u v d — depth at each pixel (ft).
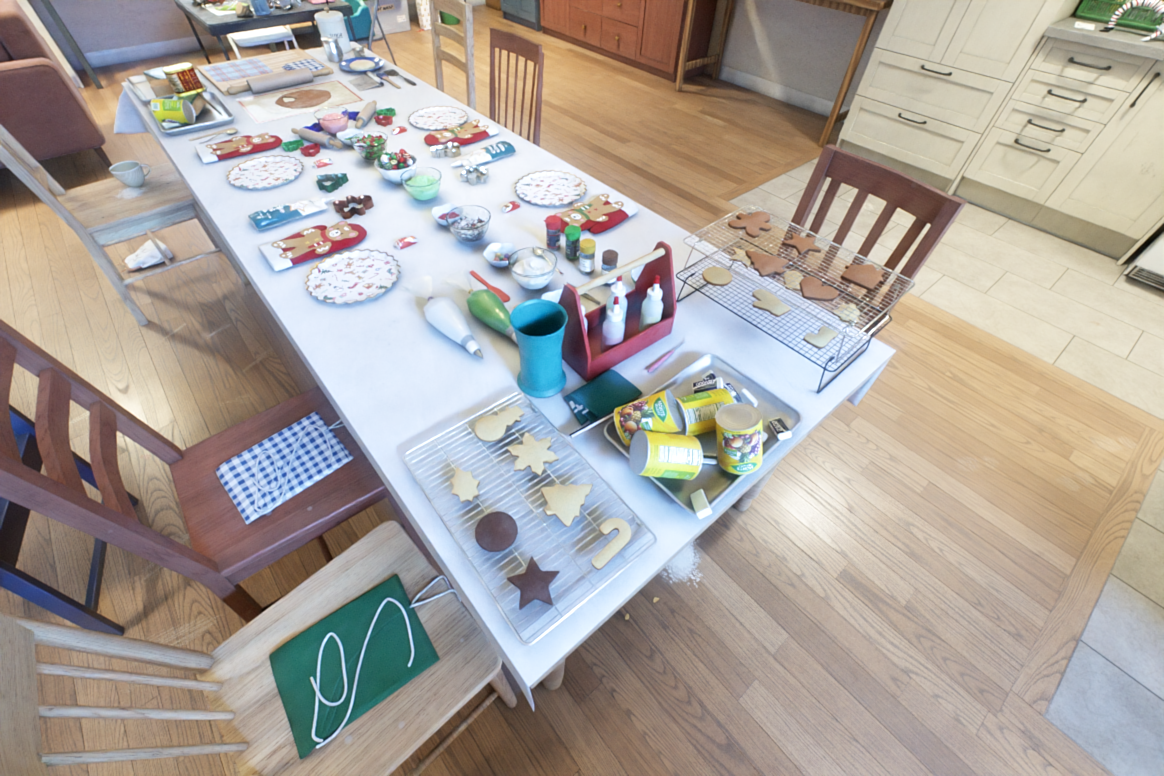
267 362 6.827
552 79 14.535
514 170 5.374
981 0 8.513
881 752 4.080
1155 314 7.918
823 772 3.985
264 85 6.626
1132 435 6.302
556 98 13.546
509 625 2.328
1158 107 7.640
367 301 3.876
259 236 4.438
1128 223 8.461
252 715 2.916
